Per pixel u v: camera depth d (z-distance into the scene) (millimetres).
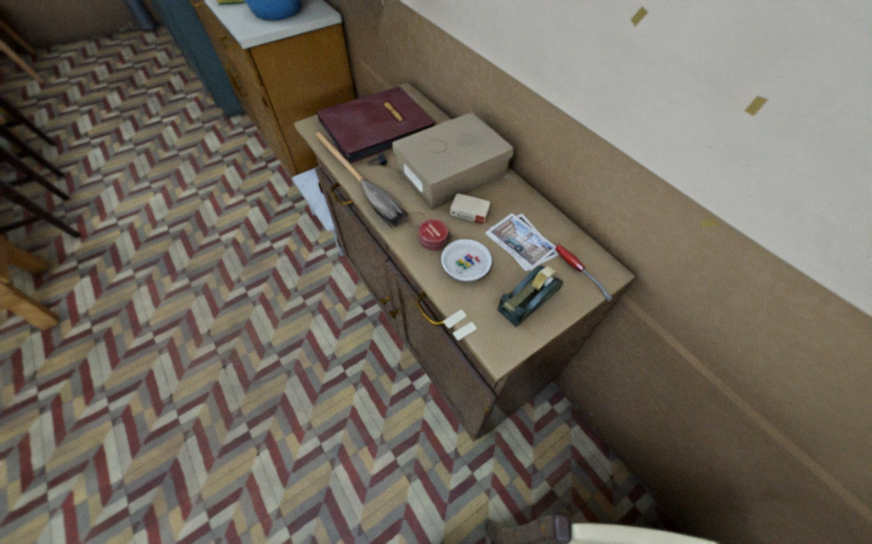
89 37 3064
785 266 624
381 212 940
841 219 538
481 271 885
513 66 909
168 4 1987
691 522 1203
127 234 1962
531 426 1456
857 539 762
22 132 2401
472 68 1036
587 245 938
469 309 833
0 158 1824
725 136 605
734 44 542
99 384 1530
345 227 1446
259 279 1817
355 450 1402
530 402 1507
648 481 1299
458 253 914
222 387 1526
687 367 904
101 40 3059
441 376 1289
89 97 2627
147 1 3105
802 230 581
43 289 1773
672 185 718
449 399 1359
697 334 834
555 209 1005
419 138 1016
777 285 648
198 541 1248
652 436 1155
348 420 1461
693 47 584
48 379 1540
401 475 1357
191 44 2148
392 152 1126
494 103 1031
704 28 562
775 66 518
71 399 1497
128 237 1951
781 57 509
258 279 1817
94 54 2939
